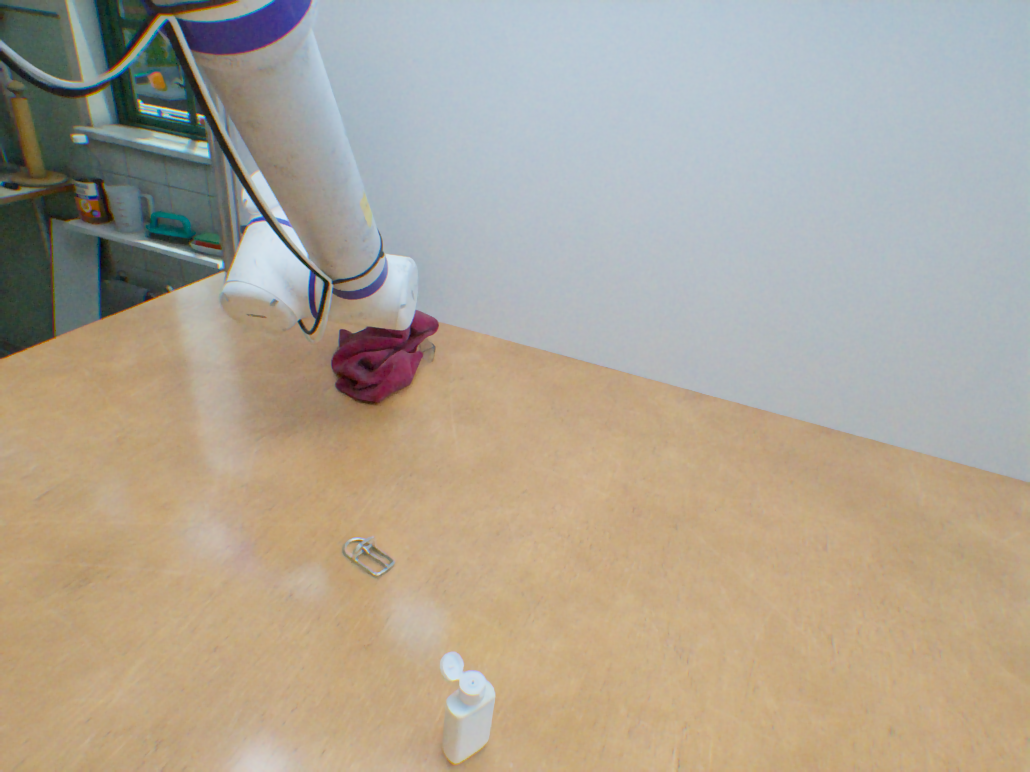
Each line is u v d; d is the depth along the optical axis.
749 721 0.649
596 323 1.246
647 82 1.028
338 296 0.811
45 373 1.049
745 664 0.708
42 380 1.031
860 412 1.137
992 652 0.760
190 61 0.411
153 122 1.975
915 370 1.073
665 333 1.204
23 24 1.857
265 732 0.588
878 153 0.958
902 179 0.961
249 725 0.592
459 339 1.316
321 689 0.629
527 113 1.118
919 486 1.040
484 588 0.761
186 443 0.933
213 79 0.466
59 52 1.856
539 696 0.648
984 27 0.853
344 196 0.621
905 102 0.919
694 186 1.071
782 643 0.738
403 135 1.219
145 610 0.685
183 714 0.594
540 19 1.044
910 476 1.062
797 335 1.118
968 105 0.895
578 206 1.158
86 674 0.617
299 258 0.664
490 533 0.841
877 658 0.735
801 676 0.703
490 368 1.225
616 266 1.181
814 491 0.998
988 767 0.635
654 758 0.606
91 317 2.193
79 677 0.613
